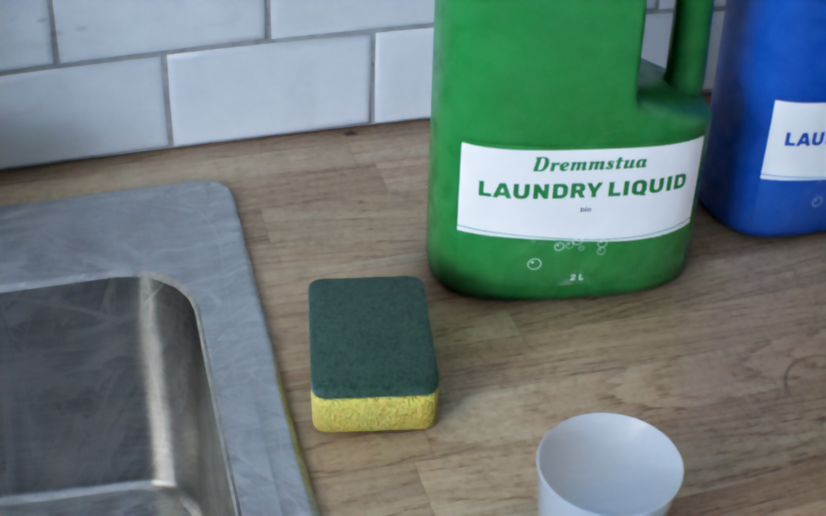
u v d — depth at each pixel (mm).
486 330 658
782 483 557
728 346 649
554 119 609
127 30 761
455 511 541
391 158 819
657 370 631
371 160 816
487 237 653
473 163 628
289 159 815
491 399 609
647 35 876
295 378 619
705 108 647
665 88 643
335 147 830
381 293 632
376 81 838
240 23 782
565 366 633
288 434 577
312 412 582
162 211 750
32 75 760
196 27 775
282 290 685
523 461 570
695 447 579
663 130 623
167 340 712
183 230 732
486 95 603
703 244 737
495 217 644
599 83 599
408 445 578
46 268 693
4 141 781
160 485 774
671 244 674
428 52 835
